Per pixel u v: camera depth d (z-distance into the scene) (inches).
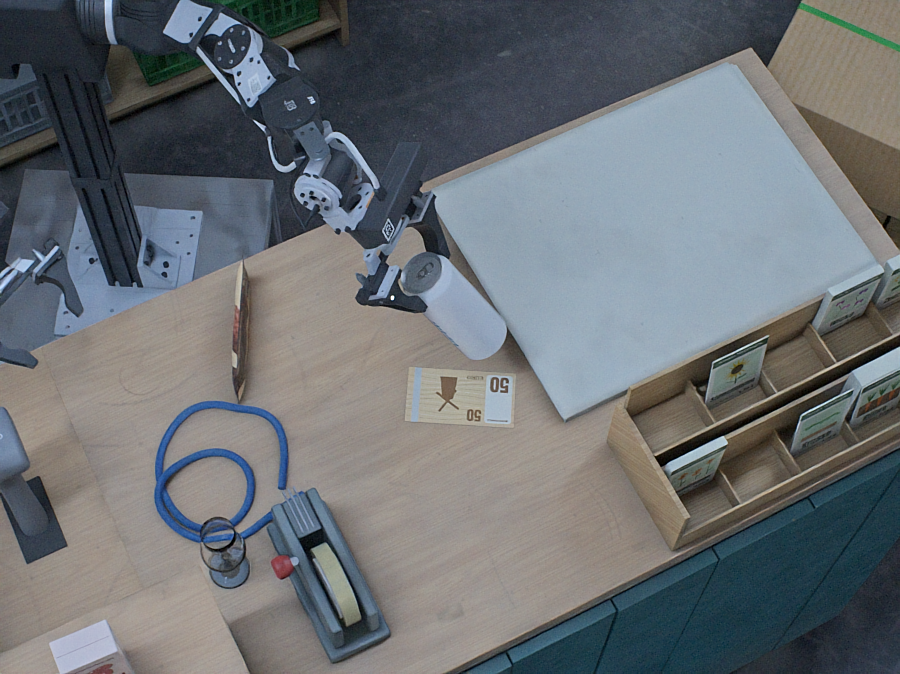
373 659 71.72
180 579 64.69
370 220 64.72
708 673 102.89
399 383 78.31
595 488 75.89
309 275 81.09
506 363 78.95
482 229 81.91
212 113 129.87
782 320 73.45
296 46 133.02
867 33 93.67
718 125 85.35
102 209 91.91
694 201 83.00
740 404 74.73
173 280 100.15
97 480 75.54
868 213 83.60
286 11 129.99
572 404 77.33
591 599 73.31
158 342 79.11
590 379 77.98
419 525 74.83
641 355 78.66
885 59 92.79
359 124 129.59
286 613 72.65
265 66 68.60
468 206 82.55
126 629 63.62
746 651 103.52
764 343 71.81
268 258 81.51
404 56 132.98
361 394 77.99
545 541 74.58
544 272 80.78
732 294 80.41
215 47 70.76
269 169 127.36
